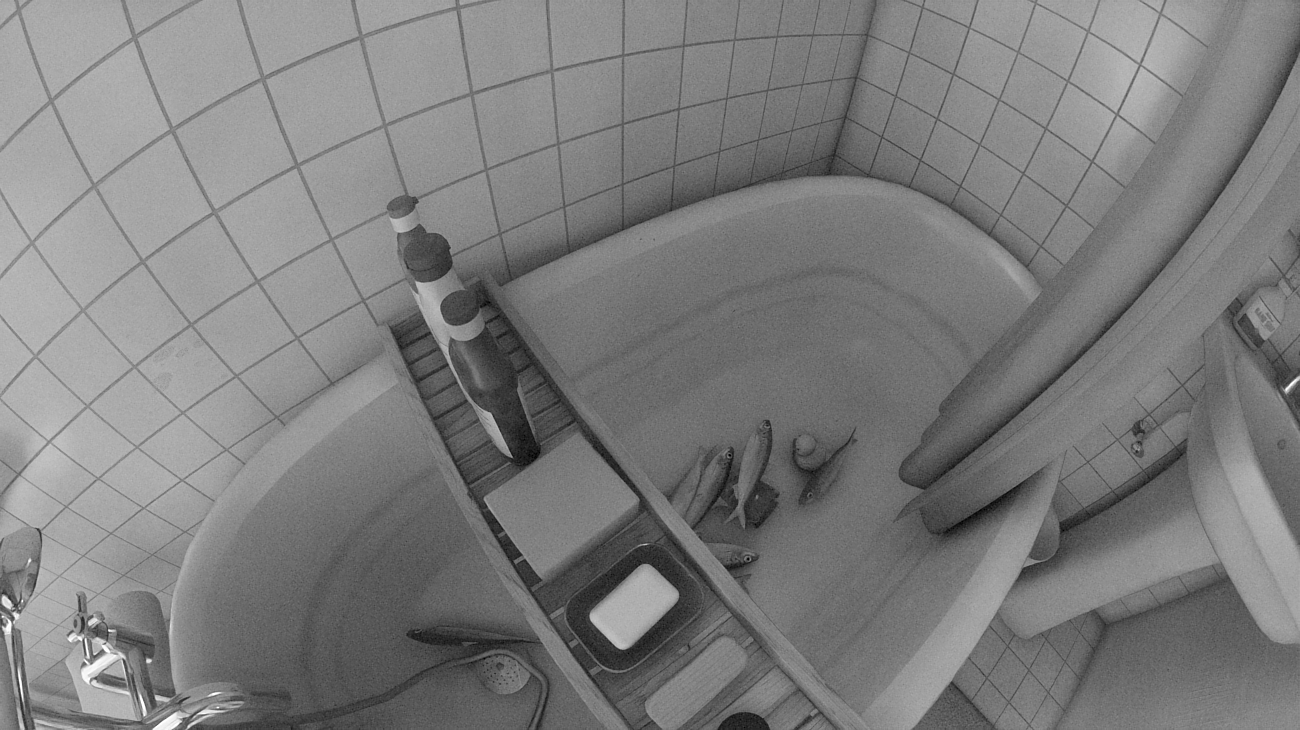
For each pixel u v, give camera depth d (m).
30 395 0.226
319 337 0.544
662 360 0.933
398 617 0.691
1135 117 0.436
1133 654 0.612
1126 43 0.377
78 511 0.335
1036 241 0.730
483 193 0.577
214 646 0.334
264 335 0.479
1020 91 0.603
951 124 0.765
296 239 0.439
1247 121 0.121
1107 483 0.753
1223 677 0.285
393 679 0.615
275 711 0.247
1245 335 0.341
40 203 0.168
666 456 0.954
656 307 0.816
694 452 0.962
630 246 0.694
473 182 0.556
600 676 0.348
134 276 0.302
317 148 0.390
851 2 0.698
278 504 0.464
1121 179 0.515
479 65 0.447
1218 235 0.165
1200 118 0.167
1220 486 0.284
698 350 0.984
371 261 0.531
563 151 0.610
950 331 0.900
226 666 0.335
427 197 0.527
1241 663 0.259
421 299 0.393
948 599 0.421
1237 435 0.256
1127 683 0.557
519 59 0.471
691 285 0.835
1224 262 0.179
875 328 1.044
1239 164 0.146
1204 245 0.182
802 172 1.026
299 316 0.503
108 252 0.263
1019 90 0.604
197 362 0.421
